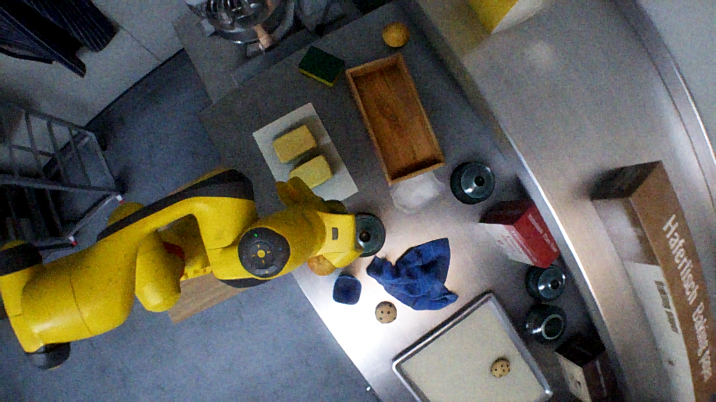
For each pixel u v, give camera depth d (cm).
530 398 92.6
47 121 129.9
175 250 79.0
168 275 69.9
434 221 93.3
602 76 39.2
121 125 173.6
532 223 73.7
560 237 38.7
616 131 39.0
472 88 38.6
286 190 66.3
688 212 39.7
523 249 78.0
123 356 166.7
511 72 38.1
